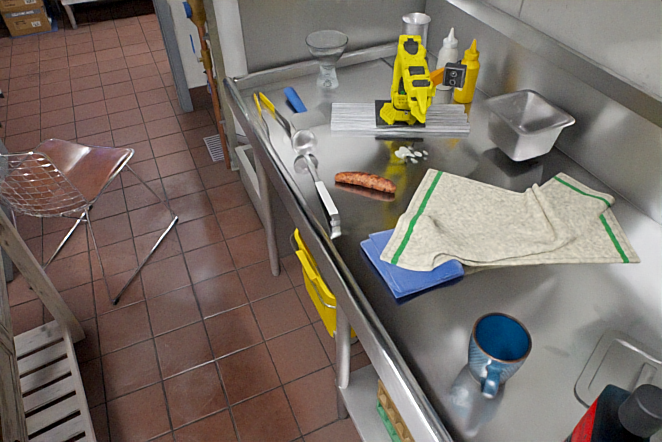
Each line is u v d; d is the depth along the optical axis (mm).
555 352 845
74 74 3477
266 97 1478
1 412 855
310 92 1497
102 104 3175
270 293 2054
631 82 1043
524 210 1093
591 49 1126
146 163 2714
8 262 2134
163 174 2642
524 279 962
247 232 2317
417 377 815
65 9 4322
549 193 1140
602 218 1078
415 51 1122
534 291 940
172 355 1848
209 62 2222
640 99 1013
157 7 2640
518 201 1121
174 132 2933
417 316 902
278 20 1467
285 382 1764
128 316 1978
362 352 1852
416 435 770
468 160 1241
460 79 958
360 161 1243
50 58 3664
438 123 1330
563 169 1211
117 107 3146
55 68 3546
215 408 1697
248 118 1333
